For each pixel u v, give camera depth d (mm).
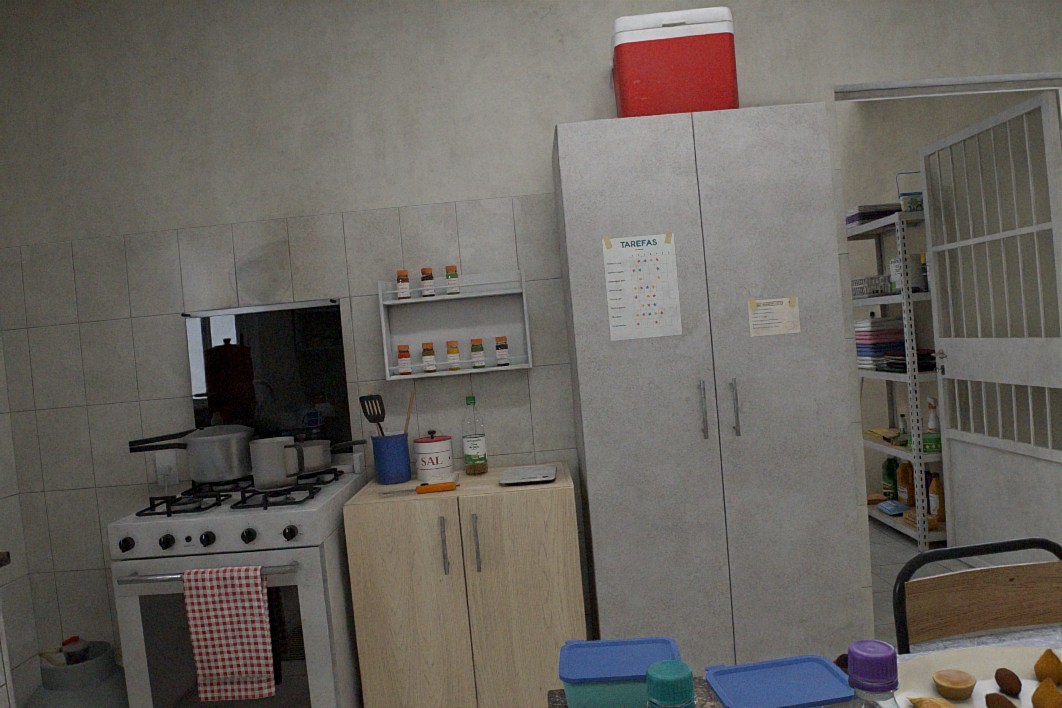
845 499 2180
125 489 2629
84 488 2630
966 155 3298
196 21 2588
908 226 4187
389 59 2588
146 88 2594
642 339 2172
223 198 2603
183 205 2604
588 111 2589
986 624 1367
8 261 2612
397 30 2586
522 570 2160
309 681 2015
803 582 2187
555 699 1117
